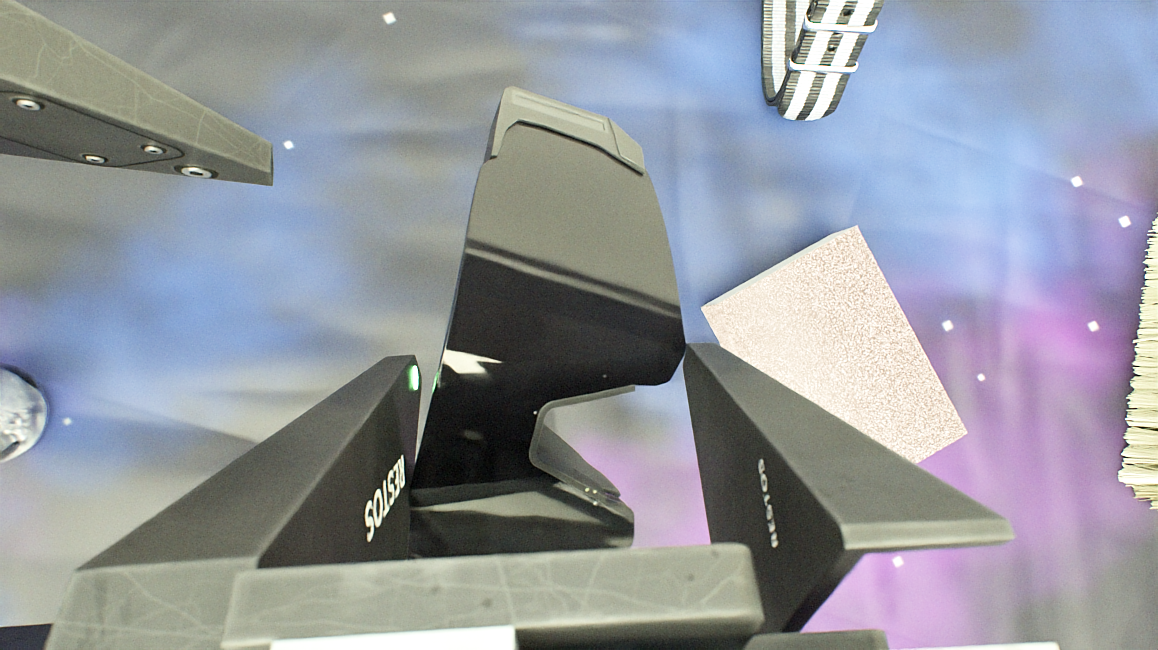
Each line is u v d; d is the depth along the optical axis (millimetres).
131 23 316
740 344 315
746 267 342
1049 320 356
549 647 80
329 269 323
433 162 328
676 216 339
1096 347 358
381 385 148
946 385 351
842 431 114
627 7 338
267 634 72
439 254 328
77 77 126
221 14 320
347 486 115
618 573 76
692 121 340
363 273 325
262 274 320
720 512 147
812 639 96
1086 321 358
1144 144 362
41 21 122
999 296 354
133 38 316
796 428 116
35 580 310
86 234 314
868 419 319
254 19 321
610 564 76
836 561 86
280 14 323
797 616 103
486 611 74
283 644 72
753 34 344
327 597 74
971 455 351
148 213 316
